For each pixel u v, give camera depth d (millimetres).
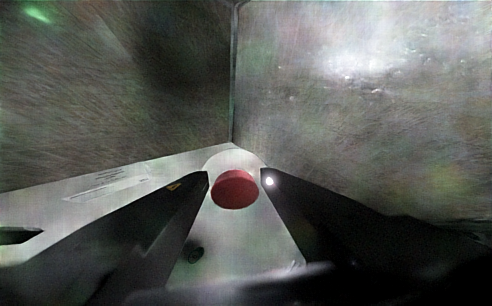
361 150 269
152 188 424
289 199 50
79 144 372
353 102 242
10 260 234
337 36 216
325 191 57
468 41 138
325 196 52
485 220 183
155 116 439
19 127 282
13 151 305
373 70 203
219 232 319
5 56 216
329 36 224
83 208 338
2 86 234
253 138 602
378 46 187
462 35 139
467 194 188
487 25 128
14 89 244
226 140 822
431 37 153
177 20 300
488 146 158
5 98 245
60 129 324
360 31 194
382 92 206
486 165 165
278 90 363
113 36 264
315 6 220
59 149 353
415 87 179
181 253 271
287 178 75
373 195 294
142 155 530
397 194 256
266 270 261
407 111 195
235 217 361
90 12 230
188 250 278
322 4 212
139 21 269
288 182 68
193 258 233
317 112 305
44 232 280
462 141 170
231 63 450
